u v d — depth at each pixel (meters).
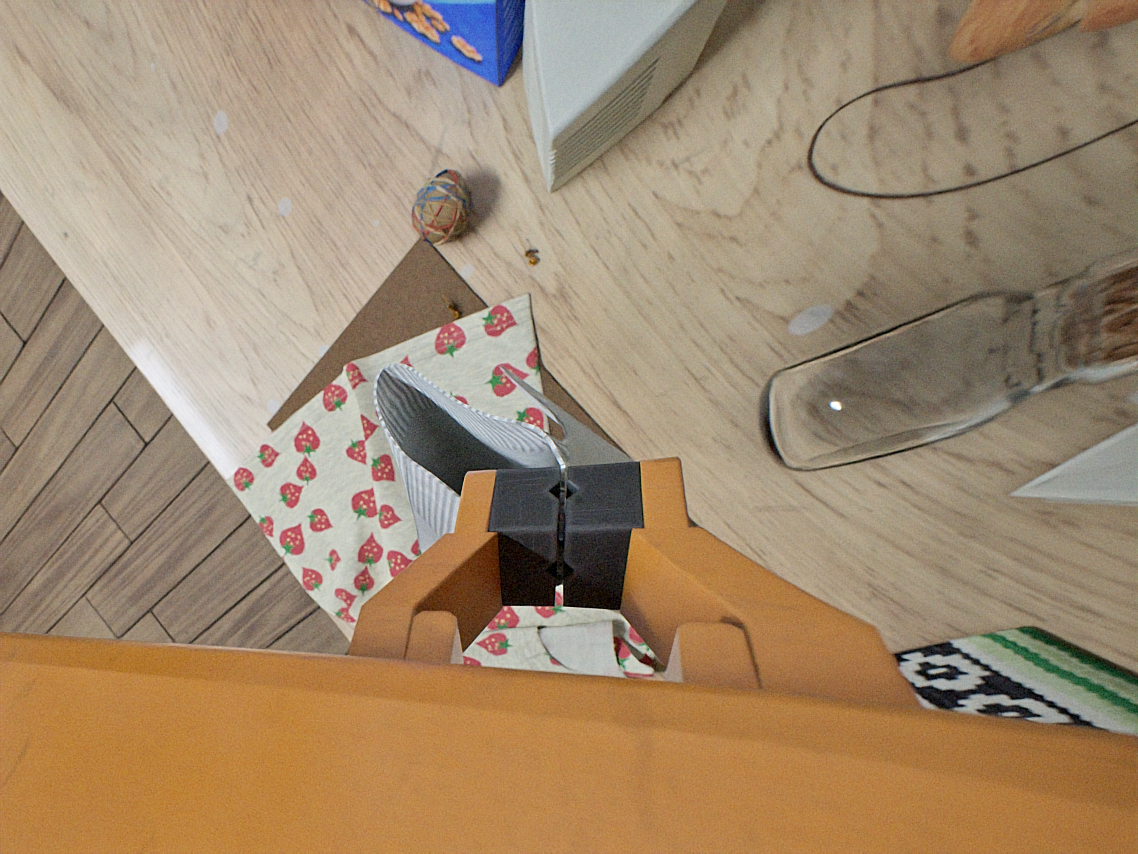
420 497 0.132
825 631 0.065
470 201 0.452
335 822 0.058
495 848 0.053
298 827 0.059
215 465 0.624
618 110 0.395
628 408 0.467
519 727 0.059
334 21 0.485
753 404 0.441
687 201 0.430
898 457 0.429
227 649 0.079
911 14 0.402
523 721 0.059
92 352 1.579
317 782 0.062
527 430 0.105
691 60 0.405
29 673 0.086
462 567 0.087
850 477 0.437
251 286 0.558
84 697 0.080
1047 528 0.425
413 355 0.512
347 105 0.491
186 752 0.069
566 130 0.376
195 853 0.061
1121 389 0.409
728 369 0.441
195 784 0.066
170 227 0.574
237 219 0.547
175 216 0.569
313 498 0.586
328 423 0.558
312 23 0.490
